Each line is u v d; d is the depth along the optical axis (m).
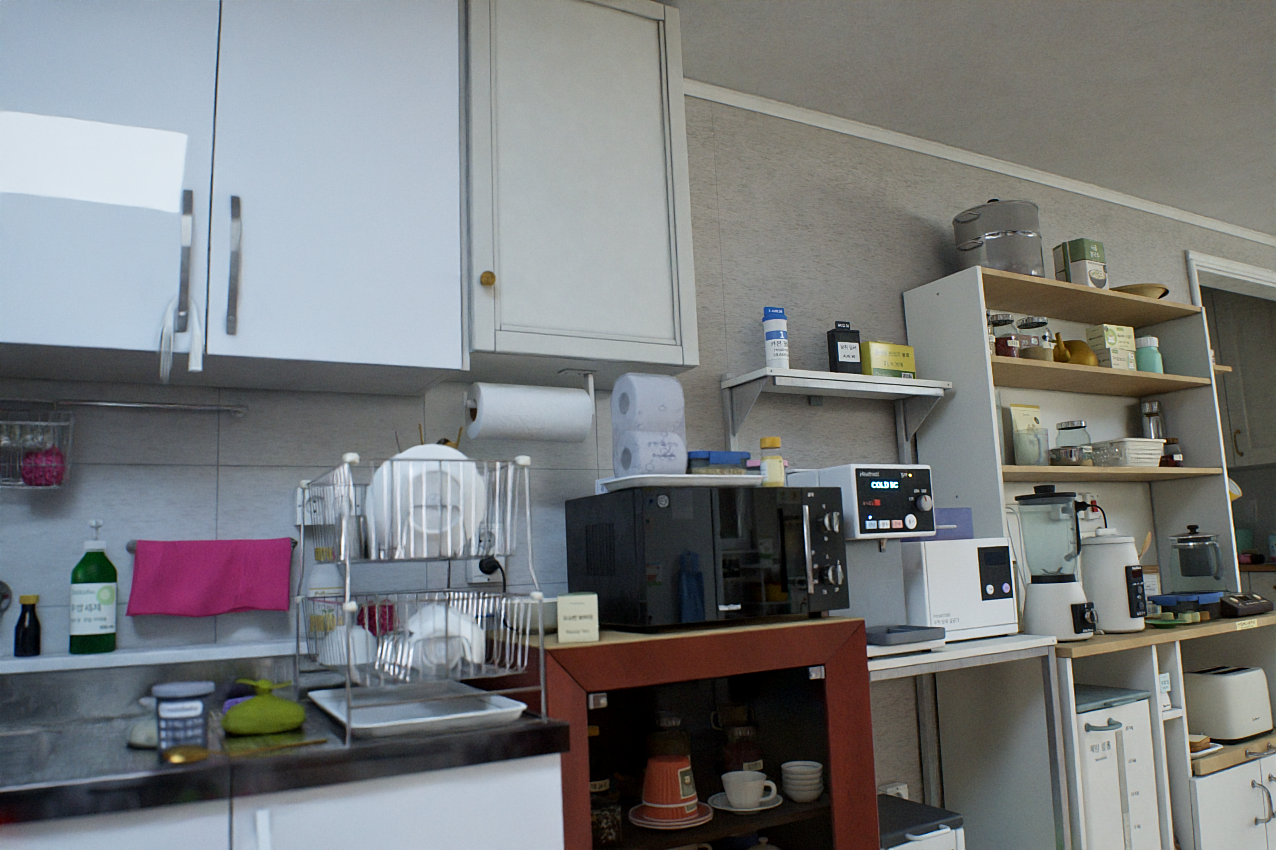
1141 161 2.936
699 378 2.242
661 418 1.647
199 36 1.498
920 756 2.405
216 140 1.489
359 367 1.595
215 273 1.459
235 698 1.474
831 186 2.551
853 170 2.603
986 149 2.817
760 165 2.438
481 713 1.293
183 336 1.423
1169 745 2.309
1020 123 2.644
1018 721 2.204
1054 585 2.215
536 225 1.758
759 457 2.293
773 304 2.387
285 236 1.521
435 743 1.190
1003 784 2.235
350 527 1.295
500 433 1.752
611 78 1.892
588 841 1.418
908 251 2.661
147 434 1.637
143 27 1.457
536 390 1.790
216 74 1.624
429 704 1.508
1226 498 2.791
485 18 1.759
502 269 1.710
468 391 1.796
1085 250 2.655
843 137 2.604
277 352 1.488
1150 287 2.768
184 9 1.493
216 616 1.648
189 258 1.413
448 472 1.358
